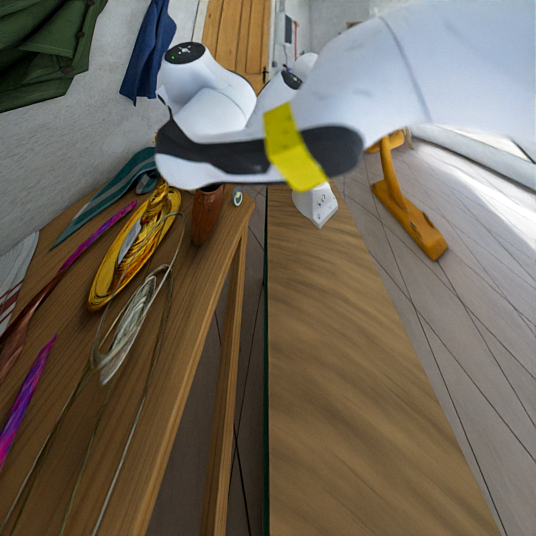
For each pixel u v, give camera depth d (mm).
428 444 362
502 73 69
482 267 869
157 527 504
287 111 116
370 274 448
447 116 80
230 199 417
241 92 233
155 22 638
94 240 364
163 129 153
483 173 1418
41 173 400
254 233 749
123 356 265
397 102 89
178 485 516
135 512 238
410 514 335
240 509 507
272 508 319
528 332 781
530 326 795
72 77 385
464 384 647
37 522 245
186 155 126
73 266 345
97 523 237
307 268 430
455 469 360
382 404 365
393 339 403
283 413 343
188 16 902
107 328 293
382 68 99
